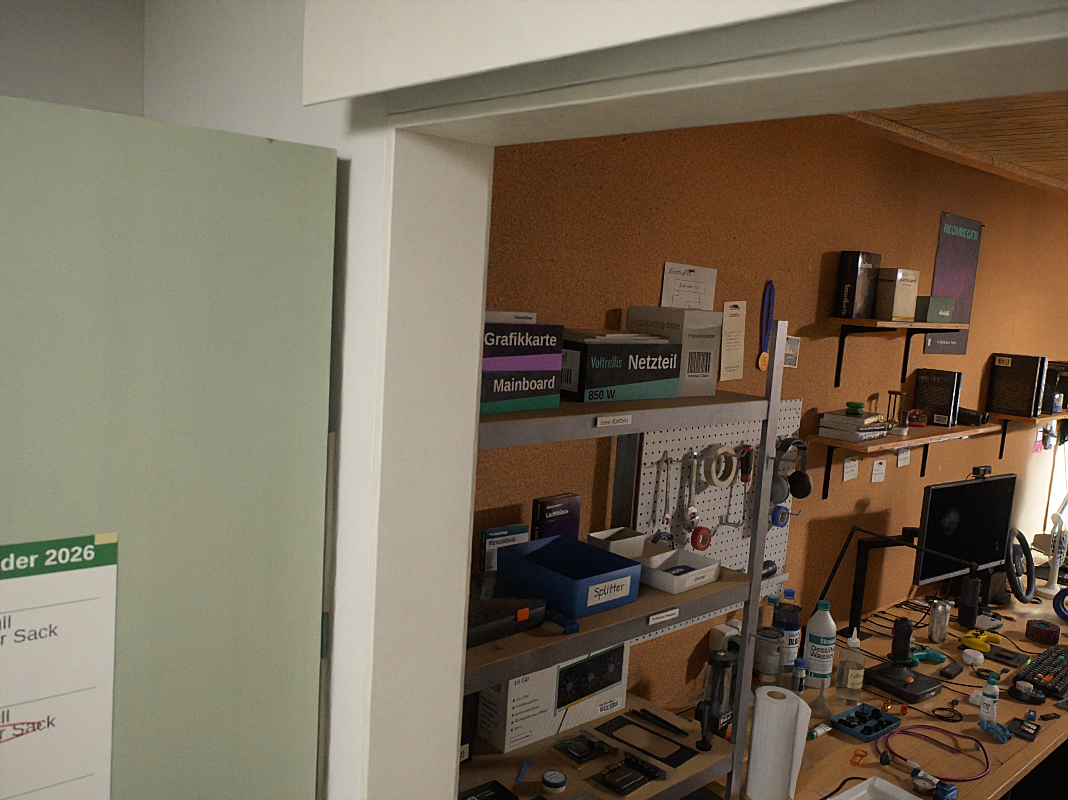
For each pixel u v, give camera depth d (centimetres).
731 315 239.5
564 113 72.6
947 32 47.9
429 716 99.6
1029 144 302.4
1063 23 43.8
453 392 95.4
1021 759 225.2
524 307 189.7
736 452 246.5
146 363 80.0
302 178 87.5
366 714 94.4
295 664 94.8
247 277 85.2
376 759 95.5
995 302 358.0
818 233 262.9
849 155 268.3
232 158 82.6
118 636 81.8
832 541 295.4
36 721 78.0
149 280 79.2
